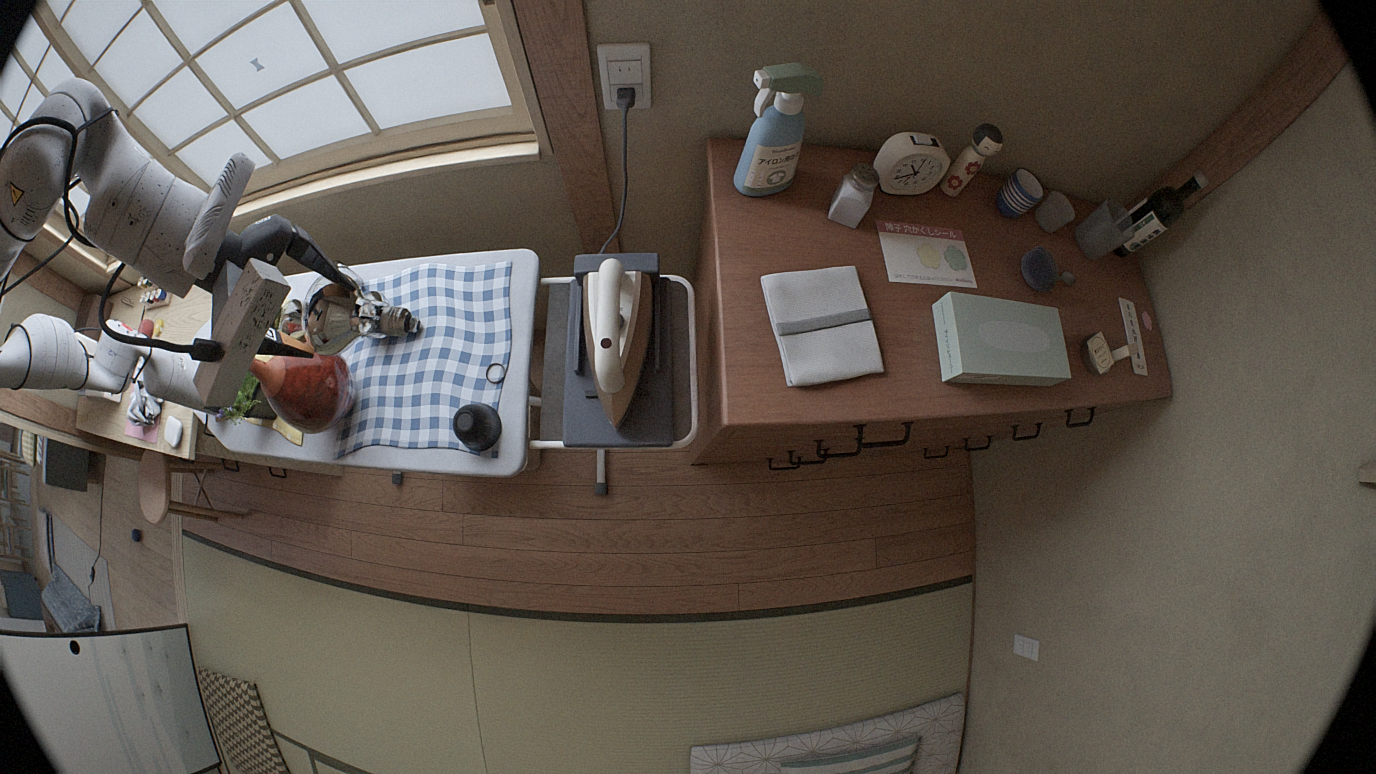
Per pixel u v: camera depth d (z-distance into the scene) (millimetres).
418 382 621
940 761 1034
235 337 169
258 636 1104
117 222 108
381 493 1319
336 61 440
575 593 1271
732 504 1362
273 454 576
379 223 813
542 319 1402
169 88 309
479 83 560
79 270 526
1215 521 420
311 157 594
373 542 1271
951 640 1237
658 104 597
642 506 1352
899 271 600
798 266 595
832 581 1301
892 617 1266
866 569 1312
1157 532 585
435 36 453
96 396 554
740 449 933
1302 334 219
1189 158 441
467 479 1350
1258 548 283
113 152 91
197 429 668
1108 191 647
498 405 617
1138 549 634
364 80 496
